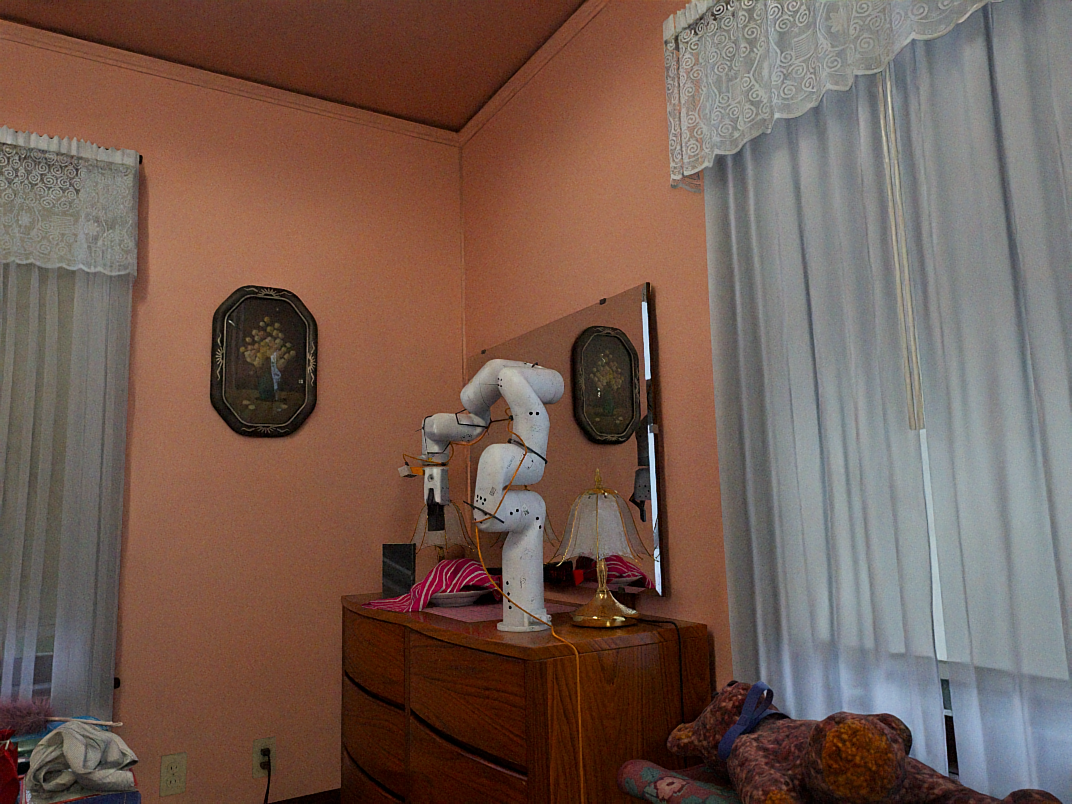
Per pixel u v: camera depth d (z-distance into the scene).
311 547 2.613
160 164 2.533
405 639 2.064
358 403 2.763
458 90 2.818
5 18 2.361
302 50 2.553
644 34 2.102
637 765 1.423
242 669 2.455
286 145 2.757
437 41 2.524
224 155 2.642
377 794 2.142
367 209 2.881
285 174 2.740
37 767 1.192
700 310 1.859
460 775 1.703
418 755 1.925
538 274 2.538
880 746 1.013
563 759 1.527
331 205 2.812
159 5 2.316
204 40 2.488
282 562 2.559
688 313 1.896
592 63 2.318
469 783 1.670
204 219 2.580
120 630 2.301
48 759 1.204
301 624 2.563
